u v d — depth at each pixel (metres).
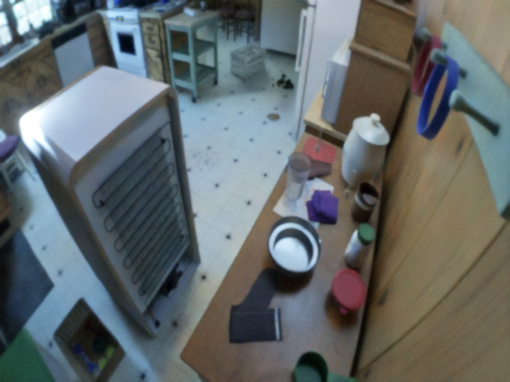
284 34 3.988
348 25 1.621
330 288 0.706
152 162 0.994
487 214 0.241
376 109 1.043
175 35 2.907
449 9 0.535
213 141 2.577
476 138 0.285
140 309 1.217
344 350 0.591
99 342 1.213
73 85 0.973
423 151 0.594
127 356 1.273
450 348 0.235
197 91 3.261
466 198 0.310
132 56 3.113
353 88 1.056
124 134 0.832
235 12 4.307
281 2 3.700
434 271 0.356
